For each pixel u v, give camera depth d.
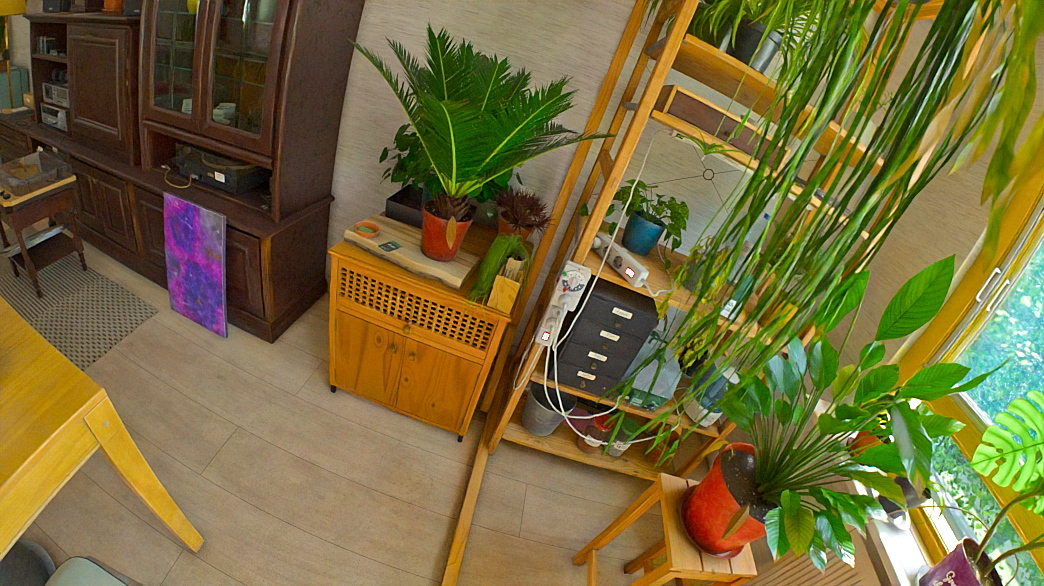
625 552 1.334
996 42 0.694
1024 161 0.111
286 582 0.840
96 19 0.832
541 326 1.126
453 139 0.828
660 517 1.525
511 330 1.773
